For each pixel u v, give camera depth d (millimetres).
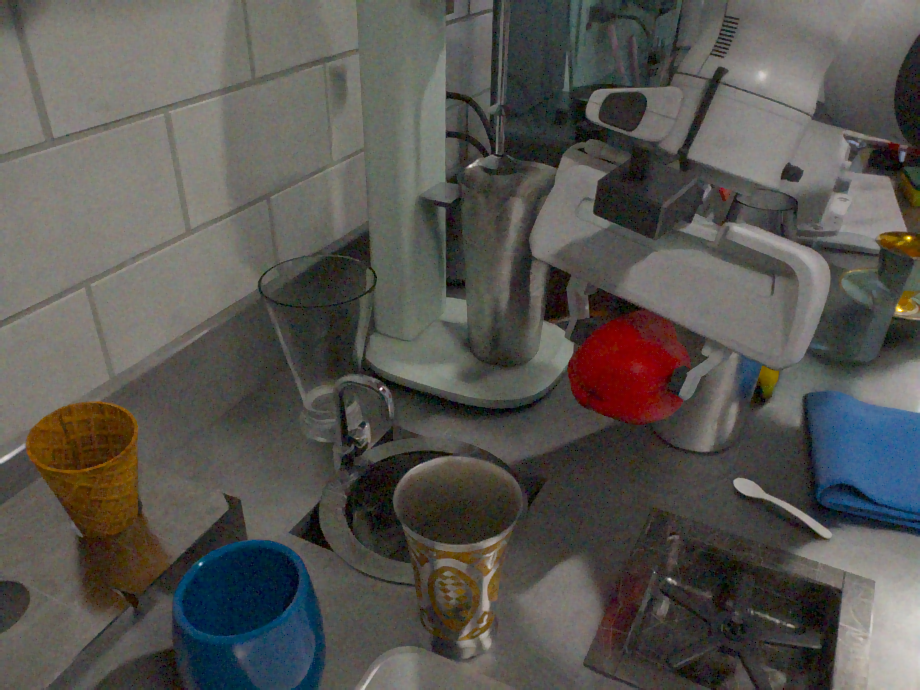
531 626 512
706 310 497
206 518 476
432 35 660
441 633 481
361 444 630
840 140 1082
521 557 564
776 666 541
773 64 444
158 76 574
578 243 542
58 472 424
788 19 433
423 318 779
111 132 549
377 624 513
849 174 1265
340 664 486
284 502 611
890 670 486
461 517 501
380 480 660
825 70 463
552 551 569
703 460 659
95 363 587
